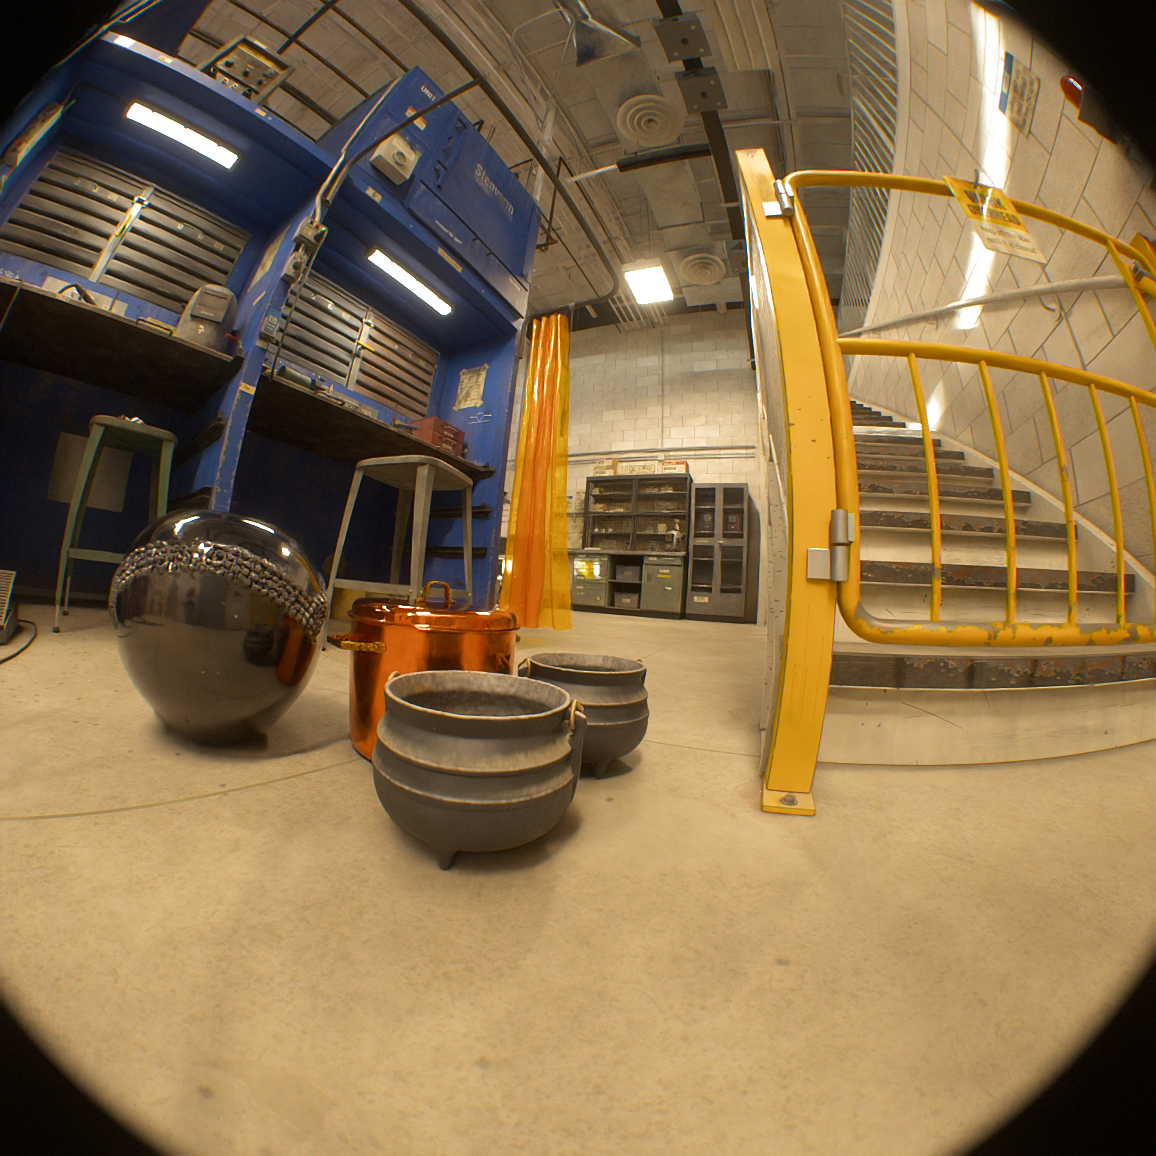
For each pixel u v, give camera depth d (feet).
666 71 8.125
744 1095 0.251
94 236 1.785
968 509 3.503
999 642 1.112
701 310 21.157
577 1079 0.332
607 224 14.928
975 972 0.292
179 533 1.123
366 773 1.461
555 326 25.537
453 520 7.898
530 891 0.899
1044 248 1.531
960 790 1.156
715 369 20.535
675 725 2.542
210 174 2.678
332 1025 0.355
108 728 1.024
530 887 0.917
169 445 2.858
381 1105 0.217
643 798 1.508
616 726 1.621
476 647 1.642
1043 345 2.257
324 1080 0.229
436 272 5.902
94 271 2.017
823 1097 0.189
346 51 6.159
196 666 1.069
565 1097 0.292
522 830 0.921
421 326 7.554
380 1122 0.181
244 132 2.255
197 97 1.363
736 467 19.729
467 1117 0.231
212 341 3.166
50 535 2.860
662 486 20.639
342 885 0.777
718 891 0.888
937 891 0.629
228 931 0.473
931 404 6.185
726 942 0.679
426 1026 0.418
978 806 0.977
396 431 5.680
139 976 0.220
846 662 1.742
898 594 2.475
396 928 0.676
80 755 0.746
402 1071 0.301
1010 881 0.502
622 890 0.919
